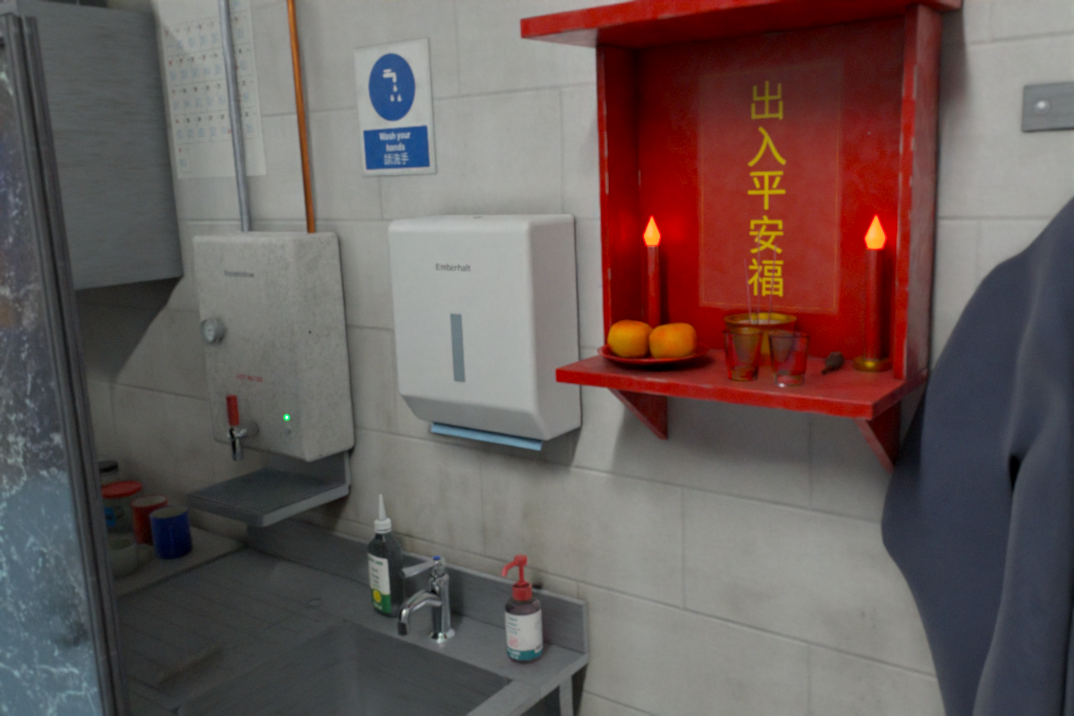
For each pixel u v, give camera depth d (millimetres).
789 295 1283
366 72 1685
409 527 1837
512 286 1415
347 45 1706
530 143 1508
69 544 1114
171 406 2252
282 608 1832
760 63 1251
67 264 1010
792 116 1238
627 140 1354
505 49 1505
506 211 1561
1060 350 1028
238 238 1795
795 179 1250
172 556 2093
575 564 1608
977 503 1151
